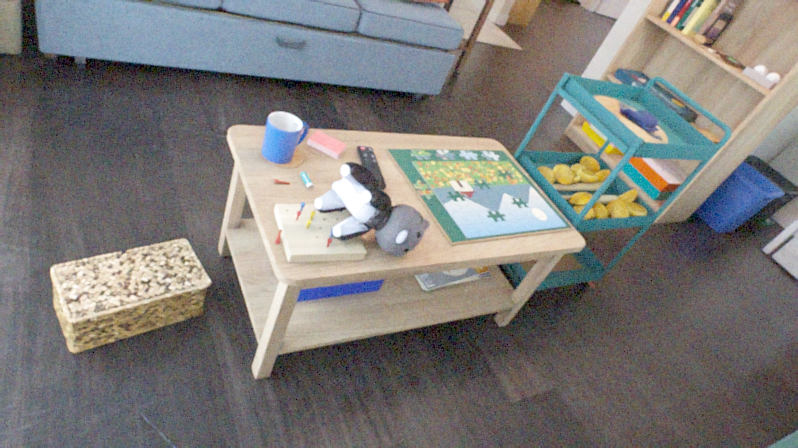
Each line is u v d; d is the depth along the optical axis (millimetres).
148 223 1458
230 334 1294
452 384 1434
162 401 1113
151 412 1088
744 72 2335
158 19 1843
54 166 1484
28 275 1212
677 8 2608
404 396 1348
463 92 3026
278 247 999
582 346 1751
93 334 1115
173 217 1509
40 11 1673
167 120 1830
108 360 1135
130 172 1578
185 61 1997
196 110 1937
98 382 1093
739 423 1755
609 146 2919
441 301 1488
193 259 1268
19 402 1012
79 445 995
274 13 2012
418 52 2455
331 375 1314
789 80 2158
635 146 1338
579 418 1511
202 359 1217
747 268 2681
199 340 1251
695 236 2737
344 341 1277
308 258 993
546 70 3970
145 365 1157
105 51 1843
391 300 1419
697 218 2925
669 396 1726
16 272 1206
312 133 1339
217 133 1881
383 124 2386
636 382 1717
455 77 3158
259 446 1119
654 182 2672
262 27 2034
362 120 2342
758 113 2258
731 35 2577
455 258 1174
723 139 1546
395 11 2290
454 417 1357
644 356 1834
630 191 1751
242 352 1270
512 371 1551
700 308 2215
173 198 1564
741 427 1744
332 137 1360
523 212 1416
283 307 1056
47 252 1274
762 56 2467
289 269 968
